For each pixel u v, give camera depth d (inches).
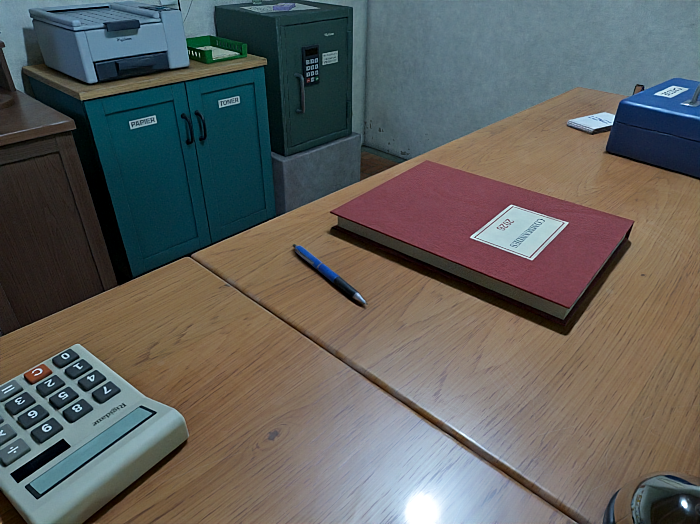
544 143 36.15
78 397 15.52
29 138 56.49
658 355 18.14
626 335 19.02
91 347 18.11
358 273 22.21
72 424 14.68
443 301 20.62
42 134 57.29
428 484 13.80
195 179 80.21
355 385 16.76
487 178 28.35
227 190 86.03
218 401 16.12
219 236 88.25
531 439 15.07
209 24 92.67
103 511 13.05
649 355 18.13
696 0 77.54
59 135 59.16
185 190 80.03
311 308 20.13
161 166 75.41
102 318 19.45
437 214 24.68
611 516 12.58
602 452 14.72
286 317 19.68
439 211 24.95
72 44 63.38
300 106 91.94
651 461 14.49
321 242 24.36
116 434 13.93
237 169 85.85
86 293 69.69
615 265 23.01
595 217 24.63
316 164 99.04
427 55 113.36
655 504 11.61
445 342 18.57
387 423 15.49
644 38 84.08
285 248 23.86
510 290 20.53
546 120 40.56
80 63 64.04
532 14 94.62
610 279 22.08
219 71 75.51
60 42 65.74
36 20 68.89
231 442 14.85
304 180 98.34
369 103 130.63
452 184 27.62
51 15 64.53
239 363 17.54
